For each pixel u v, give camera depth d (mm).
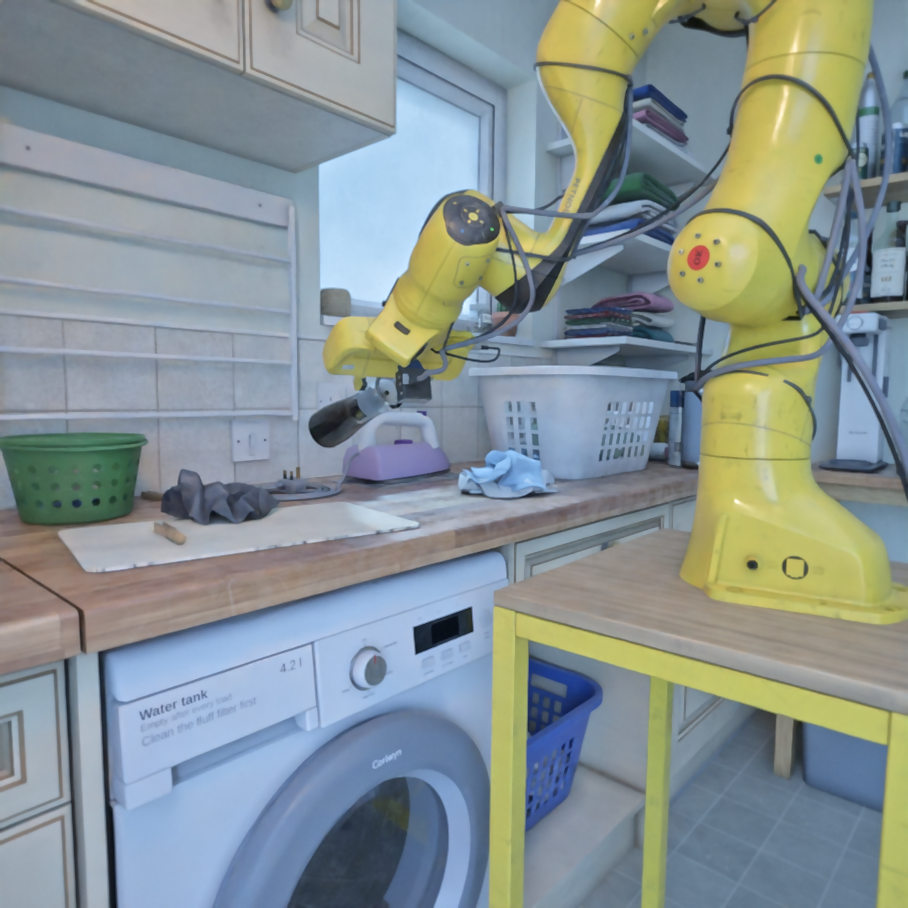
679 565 789
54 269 1066
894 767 459
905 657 515
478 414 1884
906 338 1973
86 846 602
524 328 2061
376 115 1130
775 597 636
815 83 608
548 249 797
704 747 1932
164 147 1182
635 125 1833
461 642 957
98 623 570
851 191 701
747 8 649
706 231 611
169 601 615
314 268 1436
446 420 1785
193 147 1220
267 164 1328
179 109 1074
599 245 834
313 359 1451
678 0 688
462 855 961
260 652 719
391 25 1140
